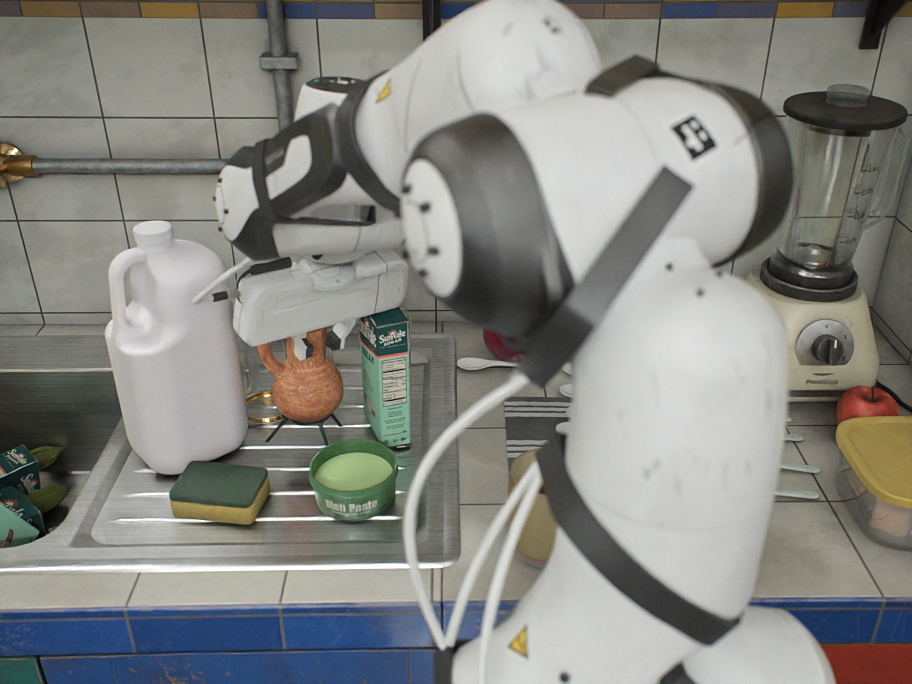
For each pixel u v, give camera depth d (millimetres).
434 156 426
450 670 558
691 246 449
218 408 1061
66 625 899
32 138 1254
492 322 443
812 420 1177
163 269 973
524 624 534
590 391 443
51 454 1310
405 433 1120
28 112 1236
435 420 1169
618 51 1212
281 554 953
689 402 409
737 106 471
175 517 1009
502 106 498
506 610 903
